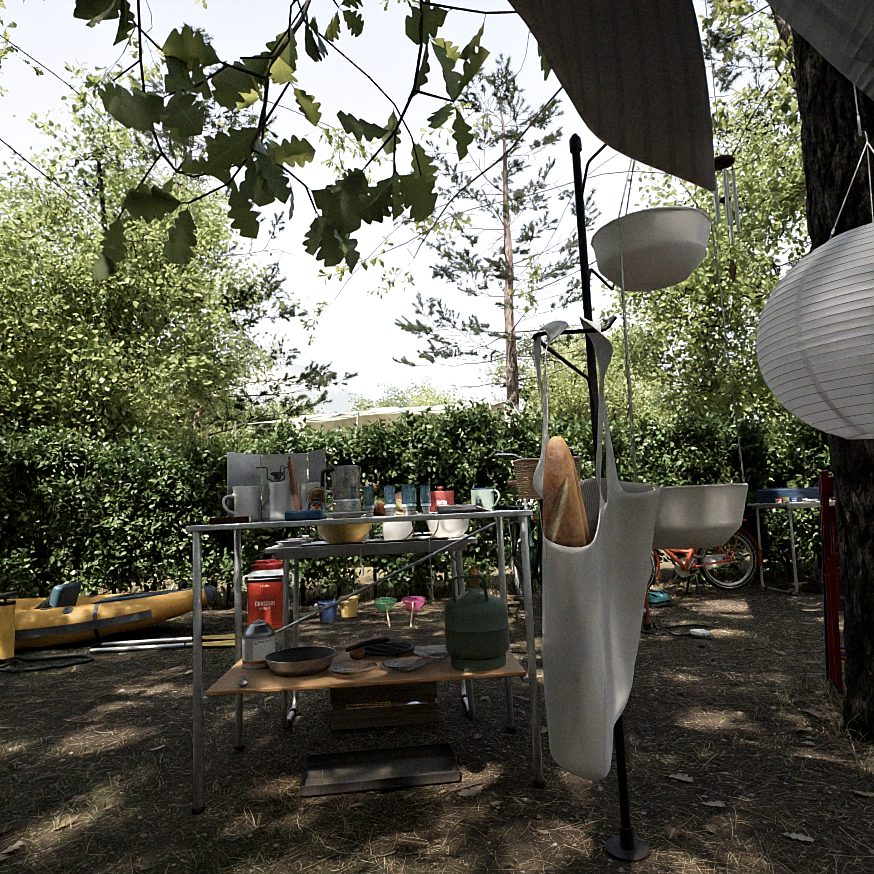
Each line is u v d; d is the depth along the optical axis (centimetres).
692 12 17.2
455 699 262.8
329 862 143.4
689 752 196.9
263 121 116.8
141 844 156.2
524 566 183.1
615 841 145.6
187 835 159.6
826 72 217.6
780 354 105.7
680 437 611.7
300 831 158.6
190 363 930.4
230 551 591.3
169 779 194.8
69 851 153.8
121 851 153.3
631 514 111.6
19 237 789.9
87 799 183.2
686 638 355.2
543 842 148.4
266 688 177.4
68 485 534.2
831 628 245.1
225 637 412.5
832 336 96.6
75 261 828.6
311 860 144.8
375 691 233.6
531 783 180.0
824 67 218.3
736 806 160.3
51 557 522.9
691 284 822.9
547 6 11.6
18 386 814.4
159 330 933.0
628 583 114.3
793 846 142.1
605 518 107.6
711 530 115.4
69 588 445.1
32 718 263.3
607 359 103.9
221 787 187.2
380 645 219.9
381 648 214.0
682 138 16.2
